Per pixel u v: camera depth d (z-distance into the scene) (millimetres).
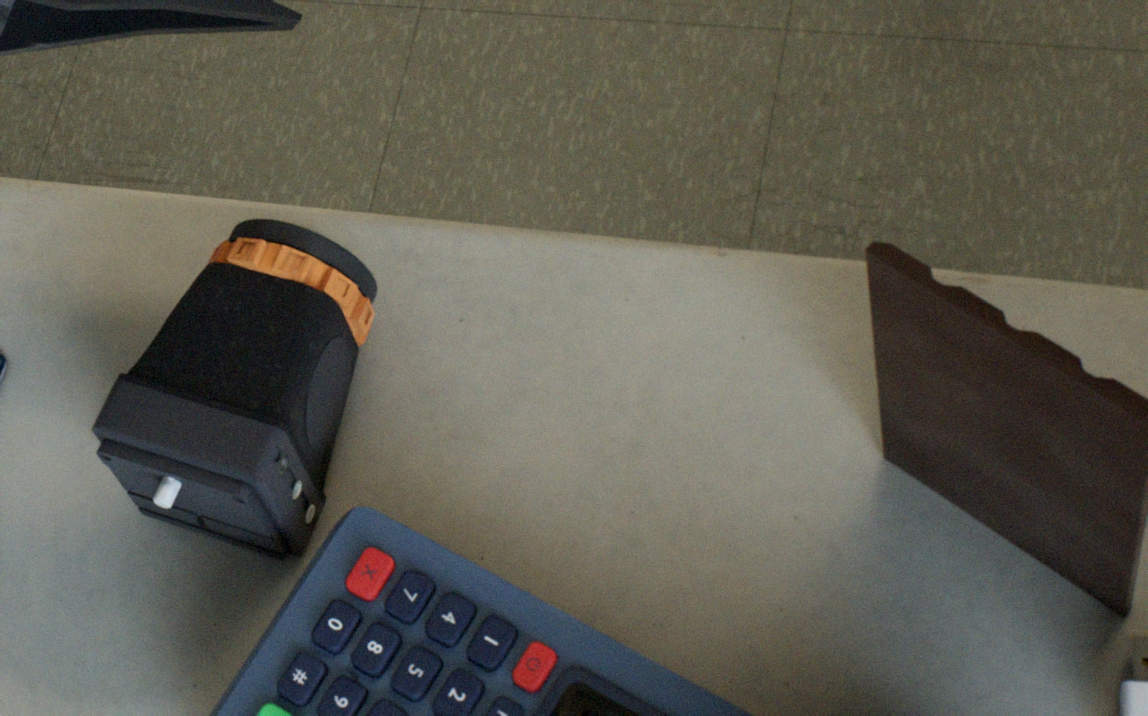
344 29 1944
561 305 651
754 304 633
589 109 1832
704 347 631
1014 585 574
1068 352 479
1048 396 491
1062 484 524
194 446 606
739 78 1803
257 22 596
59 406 686
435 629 584
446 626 583
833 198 1728
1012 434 522
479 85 1875
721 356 628
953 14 1772
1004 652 567
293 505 620
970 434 542
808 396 615
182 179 1921
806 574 592
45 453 680
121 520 661
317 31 1952
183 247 700
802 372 619
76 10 606
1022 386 497
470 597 588
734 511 606
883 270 503
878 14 1792
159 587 647
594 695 564
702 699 557
